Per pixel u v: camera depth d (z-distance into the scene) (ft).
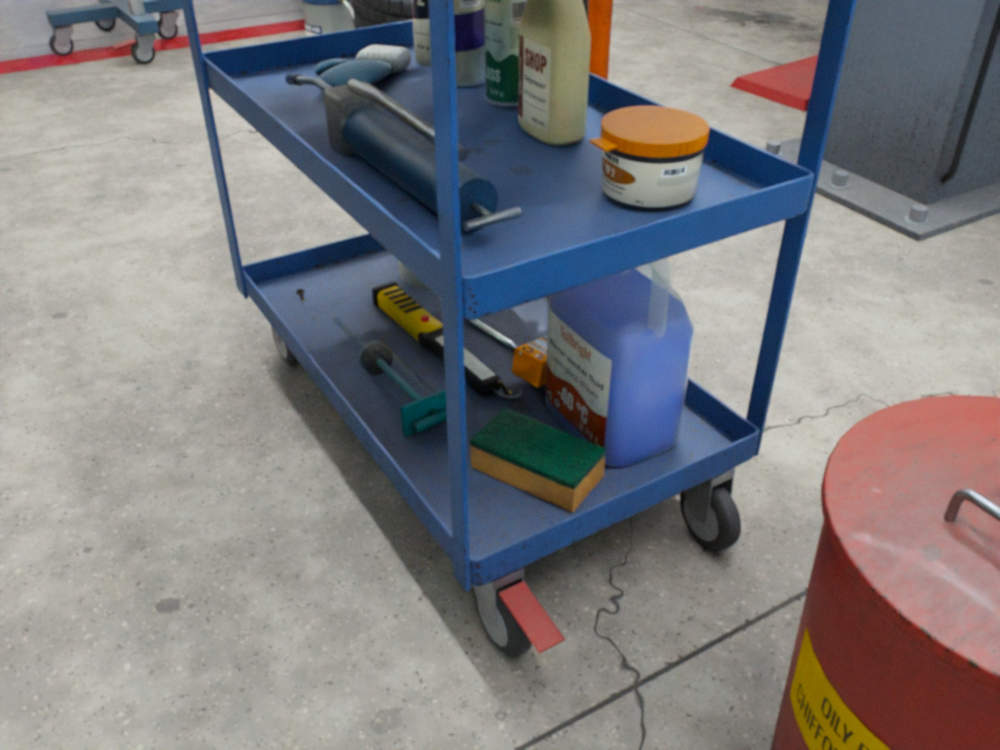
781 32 10.734
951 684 1.903
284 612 3.698
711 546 3.915
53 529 4.080
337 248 5.108
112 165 7.468
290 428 4.669
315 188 7.098
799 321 5.512
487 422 3.972
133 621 3.661
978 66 6.189
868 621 2.054
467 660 3.509
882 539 2.057
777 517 4.144
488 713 3.320
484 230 3.011
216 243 6.341
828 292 5.795
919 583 1.952
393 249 2.855
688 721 3.294
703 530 3.918
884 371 5.084
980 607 1.888
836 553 2.118
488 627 3.518
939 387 4.961
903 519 2.088
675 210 3.137
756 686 3.414
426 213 3.116
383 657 3.520
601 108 3.950
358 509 4.186
